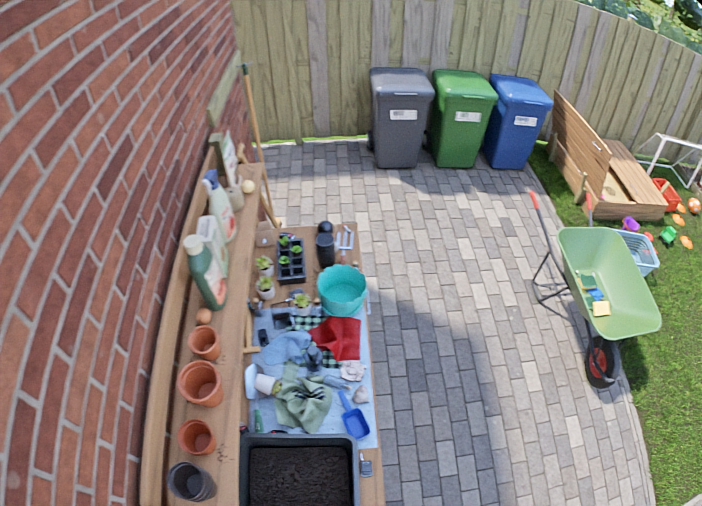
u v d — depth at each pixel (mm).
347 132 3762
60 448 476
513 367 2368
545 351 2425
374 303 2688
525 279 2795
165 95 997
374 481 1203
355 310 1571
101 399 644
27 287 456
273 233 1885
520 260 2904
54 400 492
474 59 3114
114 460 642
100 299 689
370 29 2899
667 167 3892
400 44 3024
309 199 3316
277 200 3318
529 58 3057
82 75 563
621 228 3149
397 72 3003
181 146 1174
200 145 1360
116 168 756
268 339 1524
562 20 2670
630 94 3245
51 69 458
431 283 2781
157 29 865
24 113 417
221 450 887
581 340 2465
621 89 3213
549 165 3686
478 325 2567
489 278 2803
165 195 1046
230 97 1781
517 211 3247
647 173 3495
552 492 1839
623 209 3086
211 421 933
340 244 1836
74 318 590
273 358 1488
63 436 492
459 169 3585
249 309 1626
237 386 996
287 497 1107
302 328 1570
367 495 1173
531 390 2262
